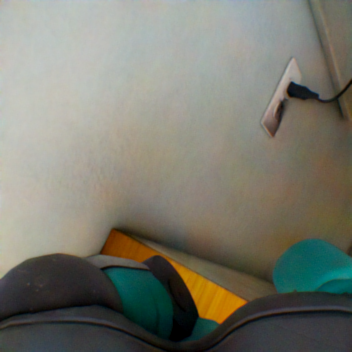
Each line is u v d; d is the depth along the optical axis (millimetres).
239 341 69
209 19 520
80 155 429
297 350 65
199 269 516
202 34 519
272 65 694
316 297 74
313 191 1136
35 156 386
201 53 531
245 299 438
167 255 497
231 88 617
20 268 83
